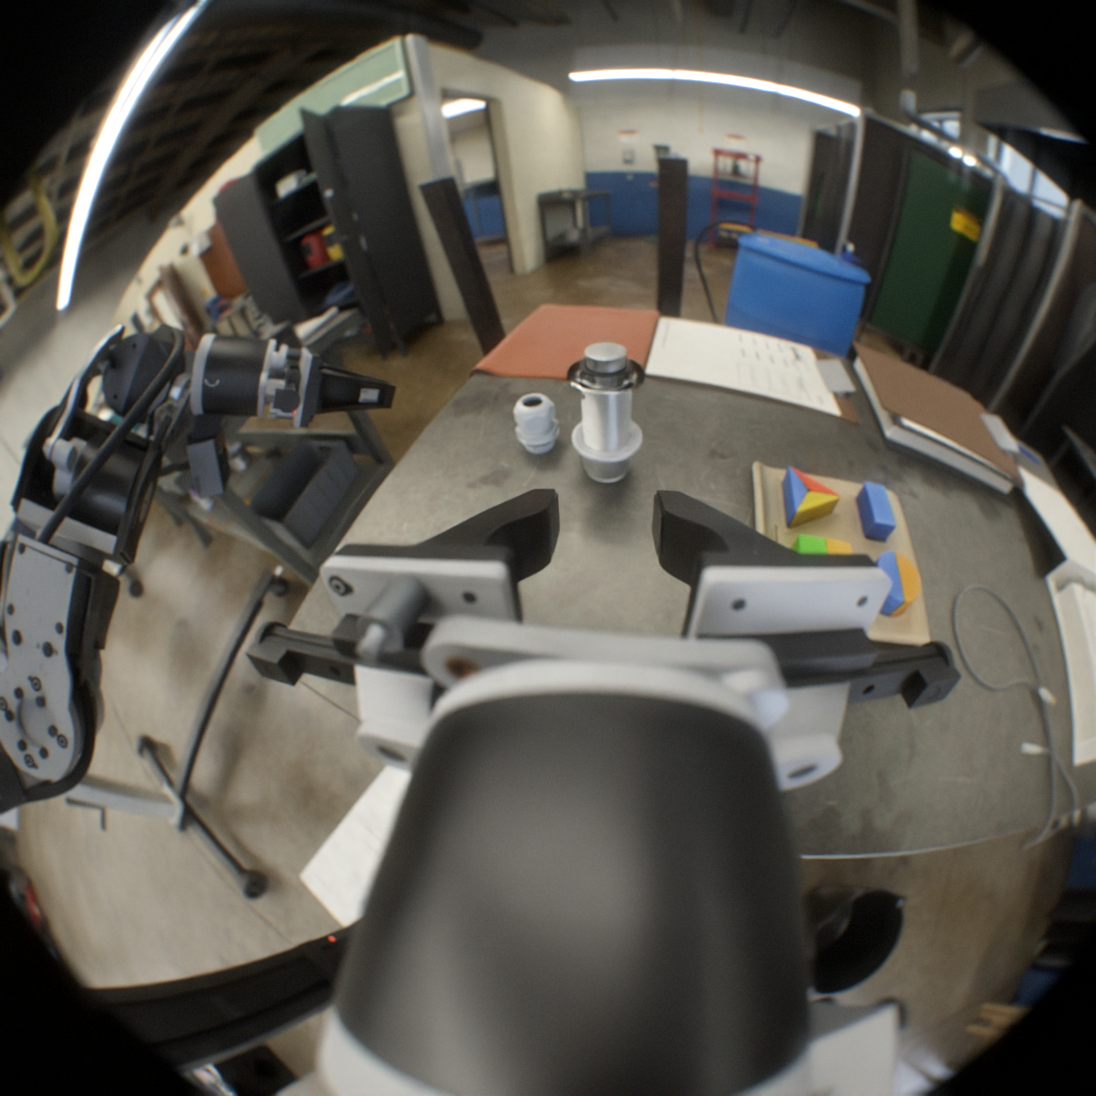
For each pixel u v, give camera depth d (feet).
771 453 1.181
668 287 2.329
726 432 1.254
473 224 16.827
